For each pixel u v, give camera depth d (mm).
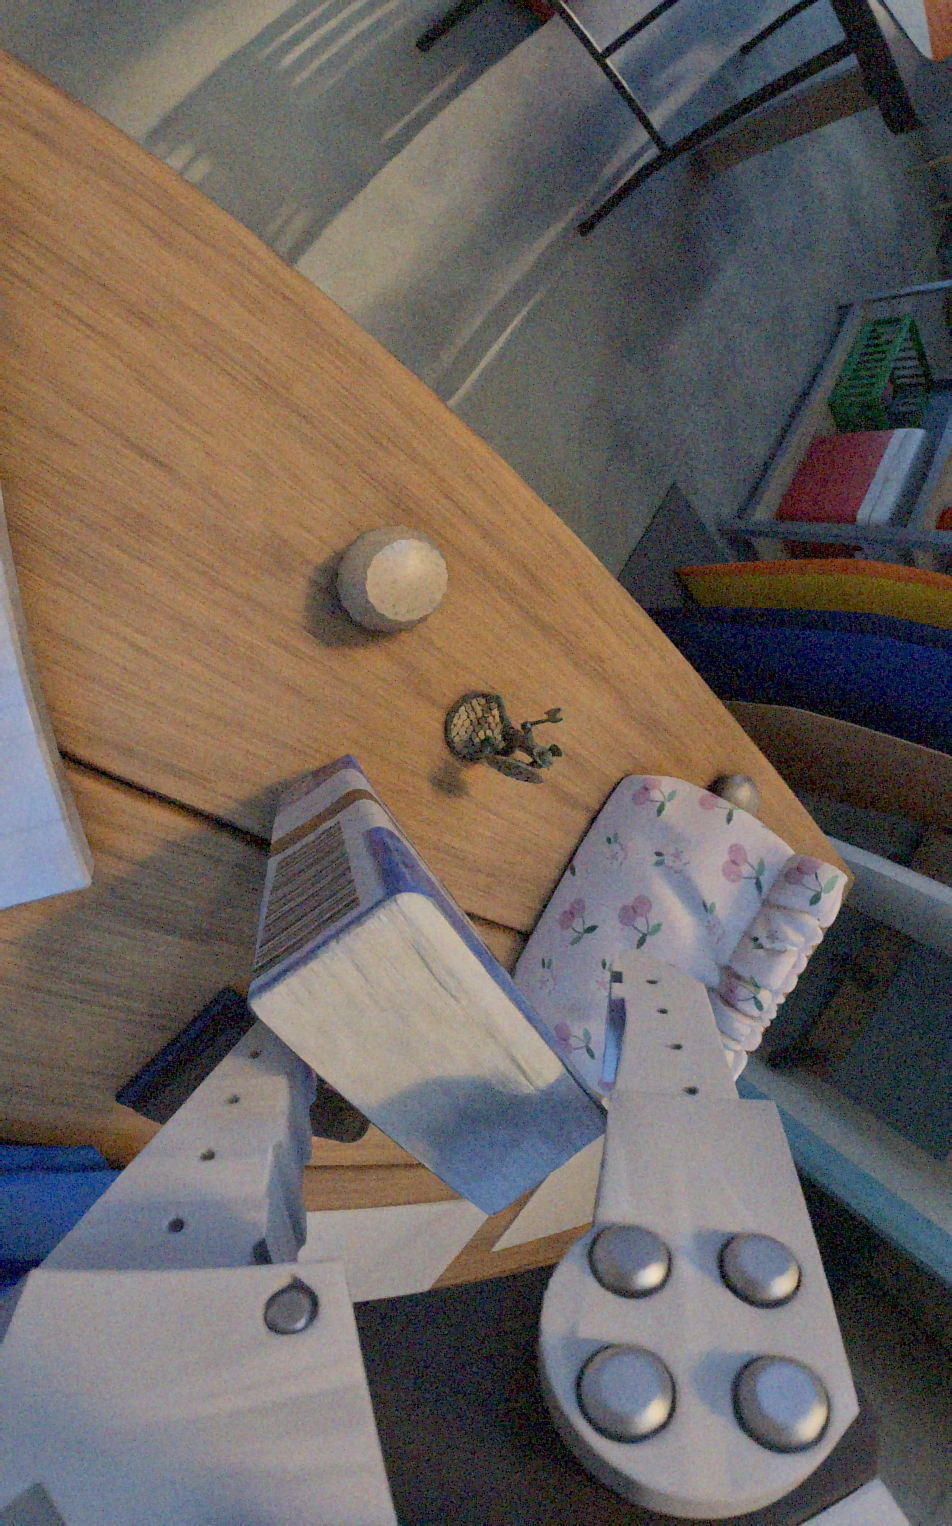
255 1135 58
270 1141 58
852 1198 561
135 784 149
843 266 1423
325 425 141
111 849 148
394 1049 63
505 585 188
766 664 1201
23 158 79
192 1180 50
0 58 65
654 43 864
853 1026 1084
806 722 981
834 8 354
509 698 205
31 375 100
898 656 892
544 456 1141
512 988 89
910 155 1430
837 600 1135
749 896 195
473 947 67
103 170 89
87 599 125
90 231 94
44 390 103
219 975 179
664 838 219
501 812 221
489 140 822
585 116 881
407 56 685
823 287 1405
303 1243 62
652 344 1176
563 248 983
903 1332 714
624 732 242
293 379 132
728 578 1304
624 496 1285
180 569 135
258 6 542
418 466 159
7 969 139
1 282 89
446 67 723
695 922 204
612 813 241
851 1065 1074
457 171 824
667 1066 70
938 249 1679
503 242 922
